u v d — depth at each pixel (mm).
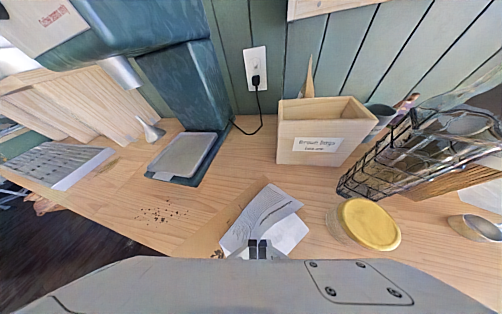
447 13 194
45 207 1234
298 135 205
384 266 60
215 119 339
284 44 283
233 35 290
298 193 232
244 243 105
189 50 212
